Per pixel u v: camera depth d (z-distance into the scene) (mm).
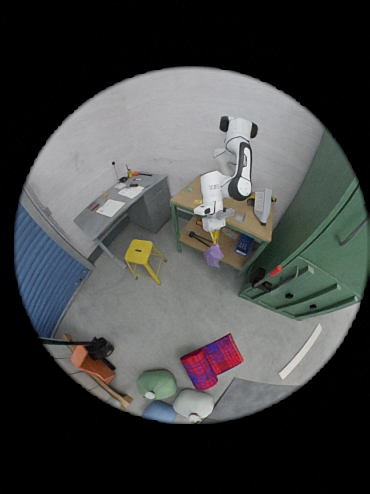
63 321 971
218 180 463
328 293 481
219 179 468
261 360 870
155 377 681
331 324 883
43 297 716
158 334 1091
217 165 1066
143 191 1201
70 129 458
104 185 1230
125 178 1355
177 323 1167
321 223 336
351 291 355
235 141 386
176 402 536
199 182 1133
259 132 631
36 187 459
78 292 1247
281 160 708
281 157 689
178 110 724
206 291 1367
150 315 1204
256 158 822
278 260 691
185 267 1533
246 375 788
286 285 690
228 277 1456
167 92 570
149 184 1281
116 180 1356
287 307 905
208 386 632
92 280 1383
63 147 520
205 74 348
